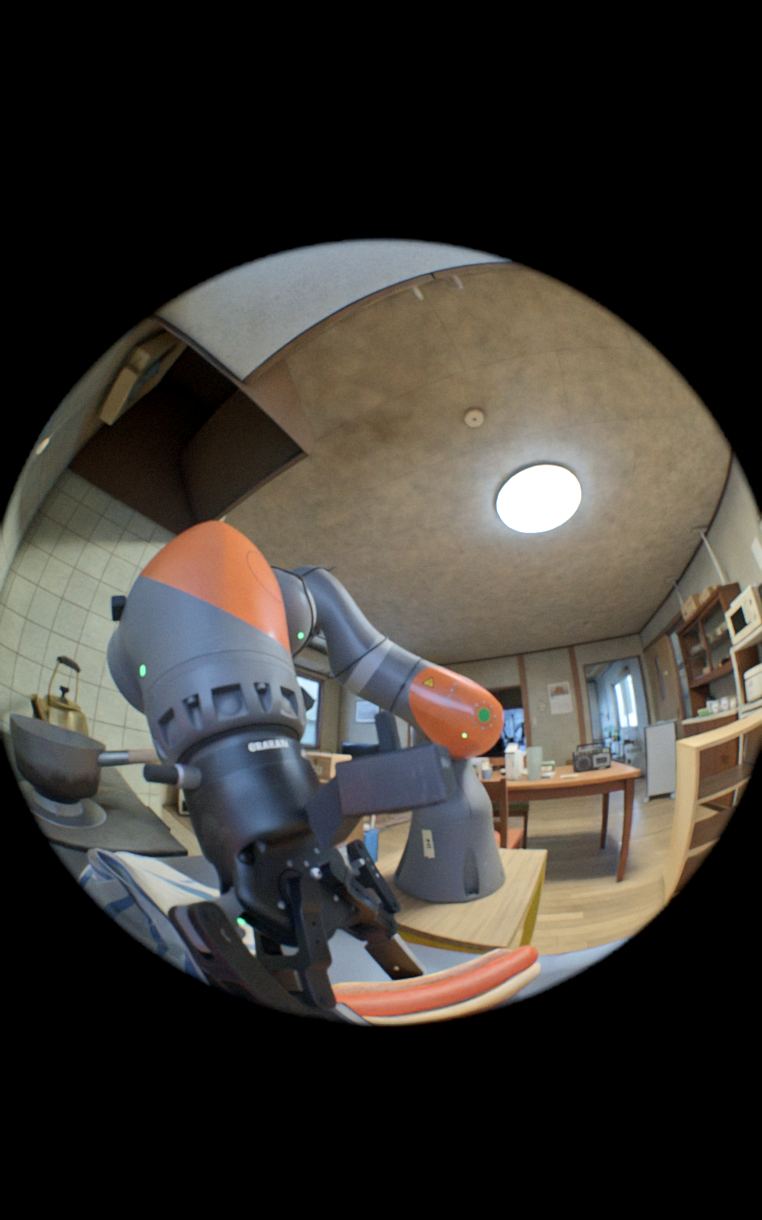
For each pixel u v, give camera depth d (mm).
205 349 308
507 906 306
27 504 252
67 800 177
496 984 59
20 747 115
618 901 612
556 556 2097
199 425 889
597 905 671
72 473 439
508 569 2341
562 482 1313
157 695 114
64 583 467
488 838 433
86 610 533
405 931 282
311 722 4414
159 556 160
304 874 92
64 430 242
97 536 563
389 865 530
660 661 2791
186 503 859
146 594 142
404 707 509
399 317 667
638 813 1662
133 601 143
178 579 147
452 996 54
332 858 126
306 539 2059
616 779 1041
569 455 1207
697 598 1564
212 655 128
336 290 240
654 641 2930
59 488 406
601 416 916
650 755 2004
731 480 701
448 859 402
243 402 632
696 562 1650
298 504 1716
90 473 499
